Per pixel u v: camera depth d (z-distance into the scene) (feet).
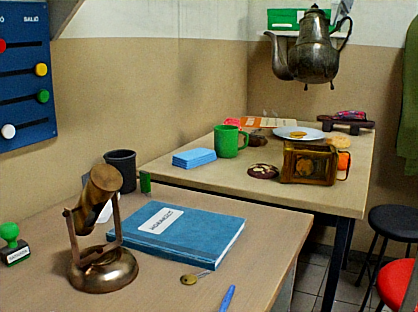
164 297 1.579
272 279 1.702
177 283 1.684
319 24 2.768
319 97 5.290
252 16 5.426
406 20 4.341
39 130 2.293
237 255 1.924
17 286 1.584
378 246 5.431
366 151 3.813
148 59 3.368
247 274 1.751
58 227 2.204
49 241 2.029
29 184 2.325
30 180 2.330
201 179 3.054
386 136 4.941
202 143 4.169
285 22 4.529
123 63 3.054
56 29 2.202
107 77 2.901
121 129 3.167
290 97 5.515
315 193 2.726
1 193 2.118
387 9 4.427
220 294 1.601
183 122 4.138
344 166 3.153
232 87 5.278
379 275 3.122
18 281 1.624
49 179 2.489
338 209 2.488
